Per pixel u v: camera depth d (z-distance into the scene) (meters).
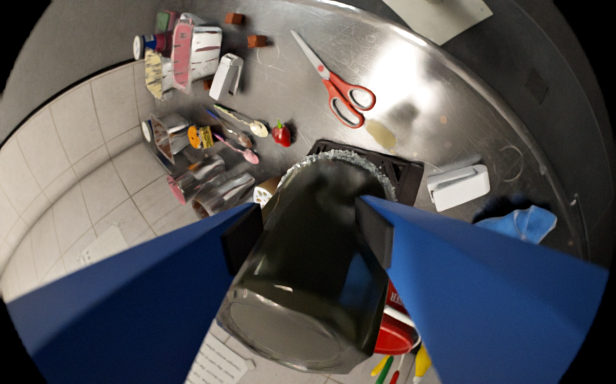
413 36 0.181
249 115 0.428
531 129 0.509
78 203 0.417
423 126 0.252
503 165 0.195
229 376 0.331
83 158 0.451
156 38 0.388
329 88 0.291
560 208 0.125
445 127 0.232
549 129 0.404
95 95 0.375
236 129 0.478
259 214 0.070
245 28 0.298
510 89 0.507
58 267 0.247
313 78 0.304
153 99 0.655
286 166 0.455
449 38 0.577
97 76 0.336
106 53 0.317
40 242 0.222
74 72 0.231
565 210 0.113
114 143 0.583
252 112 0.419
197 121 0.556
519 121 0.144
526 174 0.169
